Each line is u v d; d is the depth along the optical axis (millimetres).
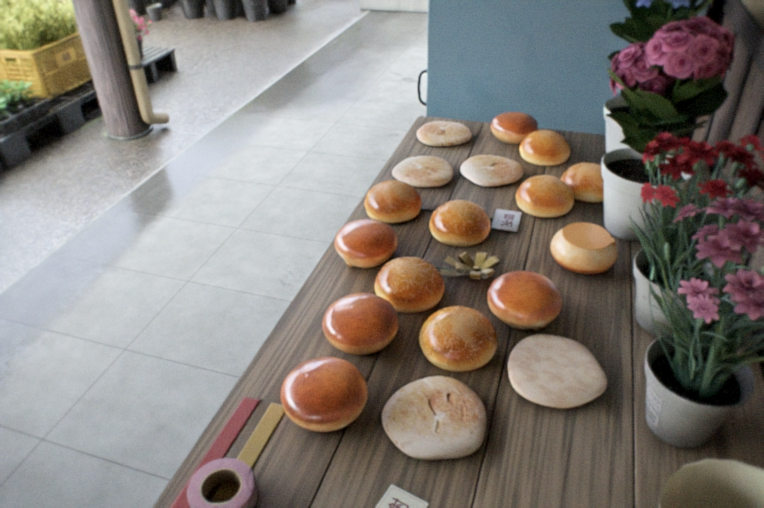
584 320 917
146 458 1707
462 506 671
